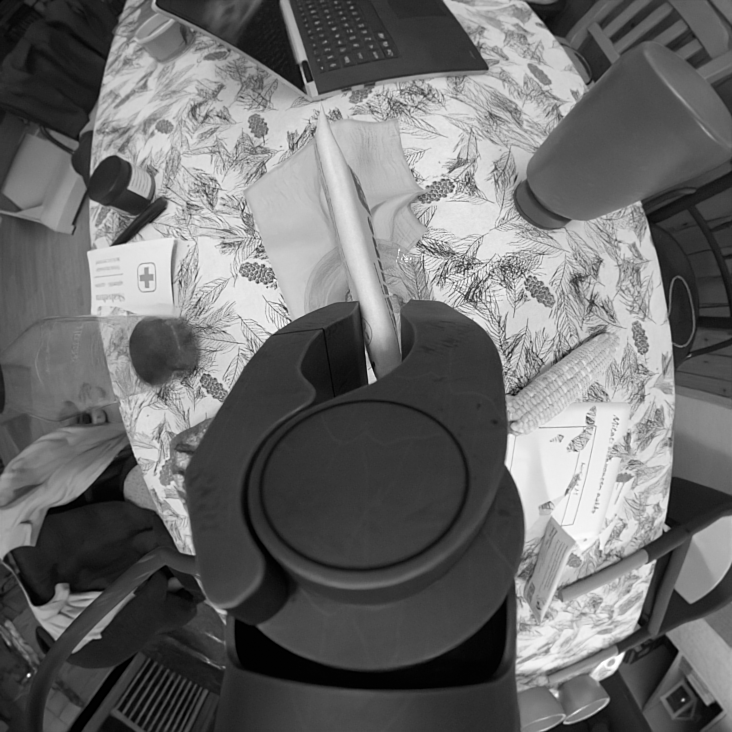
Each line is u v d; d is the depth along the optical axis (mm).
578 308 328
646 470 349
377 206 277
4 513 322
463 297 333
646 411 338
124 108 305
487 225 321
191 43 277
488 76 289
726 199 438
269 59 226
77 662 310
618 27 315
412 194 281
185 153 319
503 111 297
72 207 981
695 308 583
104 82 290
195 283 343
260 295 341
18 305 1143
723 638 274
